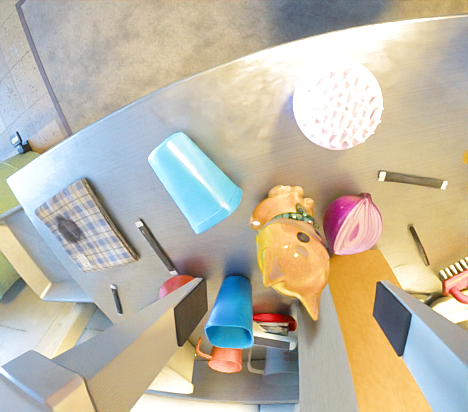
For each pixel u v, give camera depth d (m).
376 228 0.234
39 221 0.388
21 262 0.771
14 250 0.752
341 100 0.175
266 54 0.214
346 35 0.190
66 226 0.368
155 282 0.411
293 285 0.184
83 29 0.951
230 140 0.266
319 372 0.240
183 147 0.235
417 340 0.054
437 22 0.158
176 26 0.922
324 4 0.786
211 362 0.452
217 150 0.274
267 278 0.171
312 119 0.195
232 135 0.262
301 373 0.288
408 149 0.234
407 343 0.059
